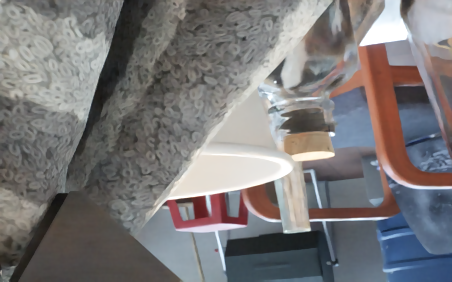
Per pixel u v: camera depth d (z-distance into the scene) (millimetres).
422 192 2436
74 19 120
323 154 267
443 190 2370
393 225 4749
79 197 134
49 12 118
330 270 5236
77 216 126
